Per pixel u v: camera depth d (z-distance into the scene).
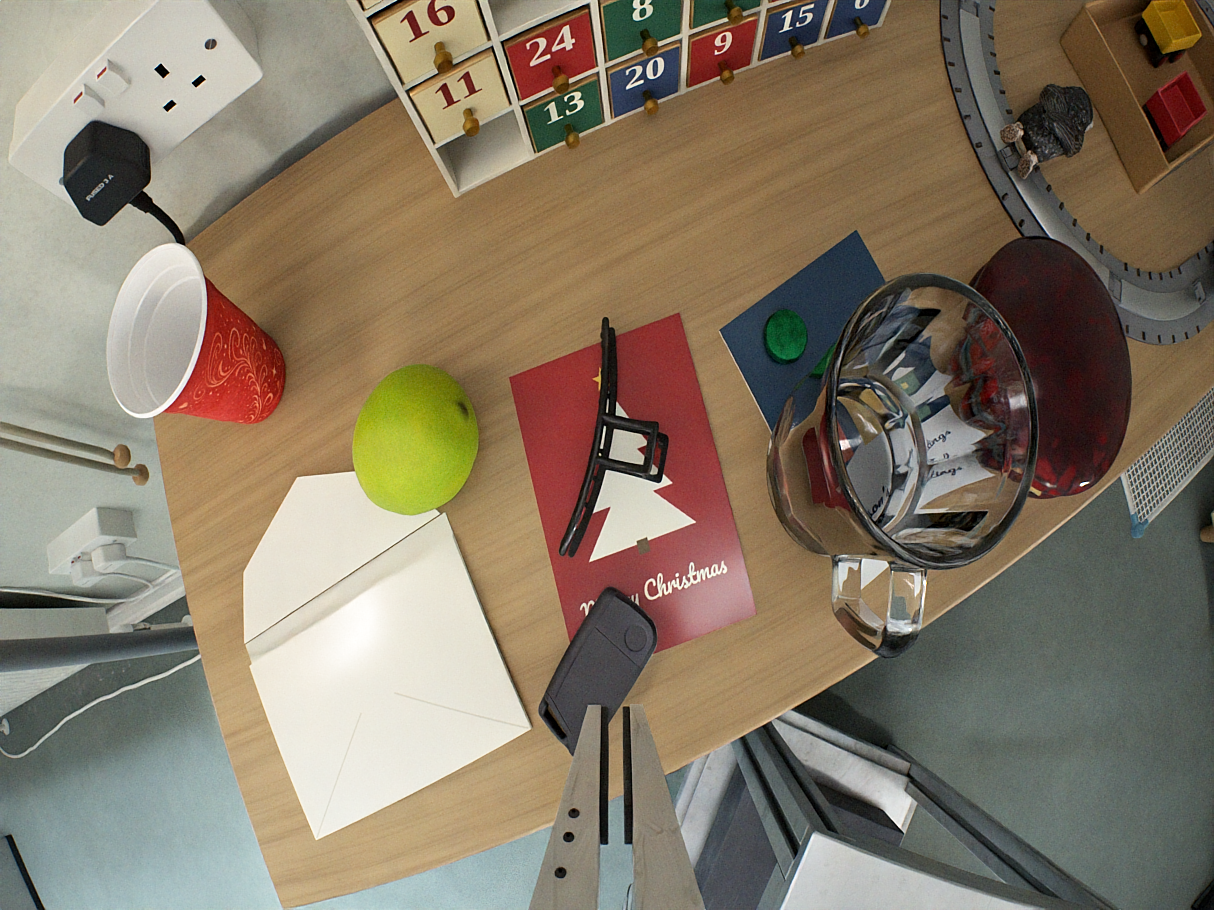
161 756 1.162
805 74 0.389
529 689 0.358
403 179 0.404
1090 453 0.288
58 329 0.417
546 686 0.357
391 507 0.330
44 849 1.158
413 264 0.396
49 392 0.471
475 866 1.085
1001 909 0.357
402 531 0.371
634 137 0.393
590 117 0.380
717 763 0.934
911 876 0.370
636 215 0.387
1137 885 0.925
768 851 0.816
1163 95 0.336
